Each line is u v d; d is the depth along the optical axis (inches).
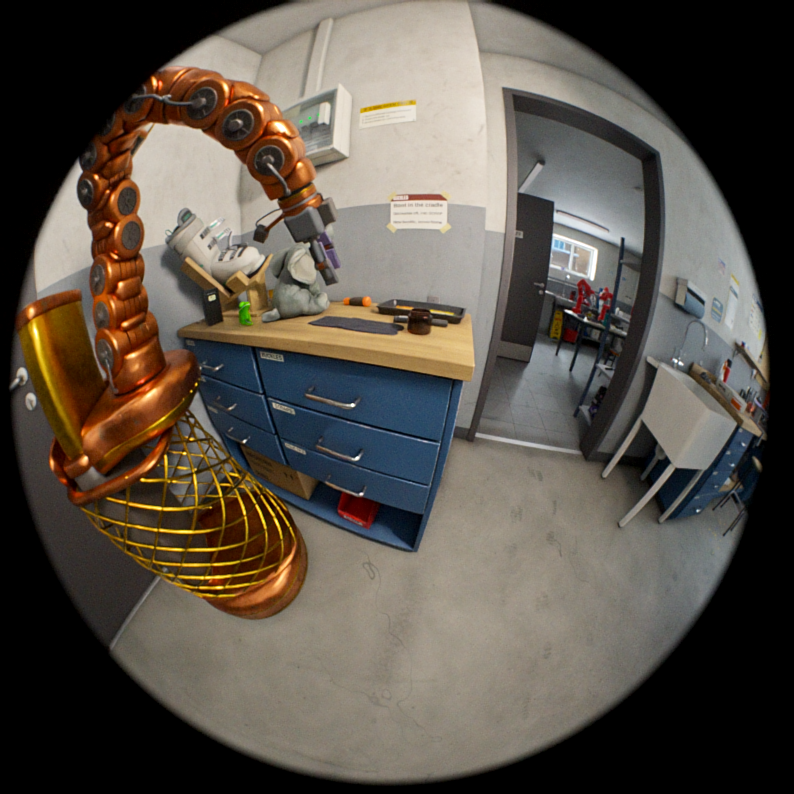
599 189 49.47
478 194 20.24
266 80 13.03
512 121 20.18
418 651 18.44
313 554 31.82
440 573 29.70
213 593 16.65
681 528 17.20
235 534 25.68
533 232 75.44
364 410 18.94
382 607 24.83
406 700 11.37
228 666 10.62
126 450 9.09
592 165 36.36
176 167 13.53
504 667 13.72
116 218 4.43
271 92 15.13
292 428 23.90
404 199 23.21
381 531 34.07
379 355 15.52
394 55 9.88
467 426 56.38
